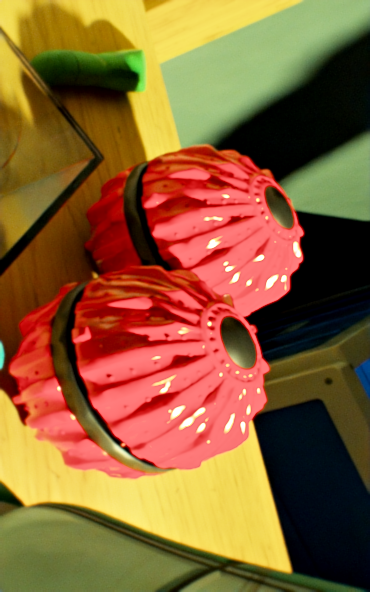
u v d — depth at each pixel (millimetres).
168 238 407
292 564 838
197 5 653
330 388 792
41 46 477
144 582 103
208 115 823
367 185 1019
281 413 815
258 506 472
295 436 814
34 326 361
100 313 348
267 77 781
